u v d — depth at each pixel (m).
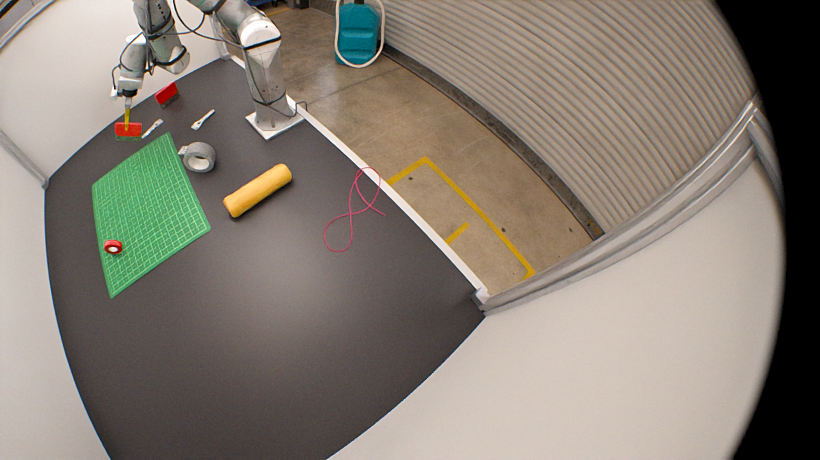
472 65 1.901
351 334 0.713
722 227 0.073
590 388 0.175
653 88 0.705
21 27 0.316
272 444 0.590
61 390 0.510
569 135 1.531
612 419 0.118
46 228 0.830
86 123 0.960
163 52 0.646
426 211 1.802
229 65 1.215
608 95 1.061
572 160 1.624
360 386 0.659
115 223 0.835
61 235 0.816
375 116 2.162
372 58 2.444
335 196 0.880
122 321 0.700
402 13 2.057
